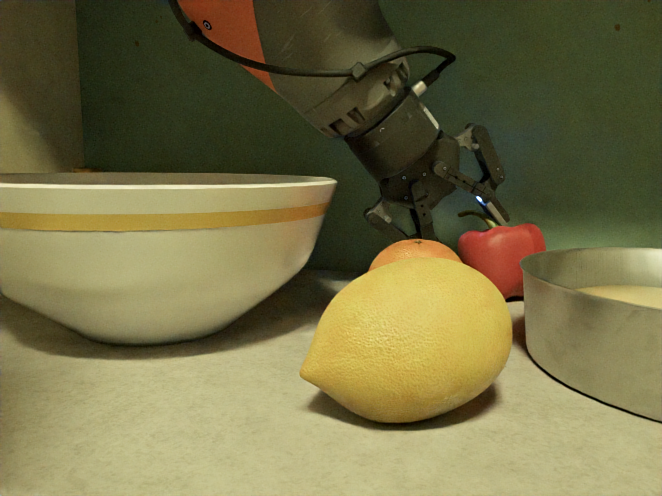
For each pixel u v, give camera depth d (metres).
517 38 0.563
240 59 0.413
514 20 0.561
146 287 0.309
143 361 0.347
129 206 0.284
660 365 0.265
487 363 0.252
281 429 0.262
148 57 0.649
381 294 0.253
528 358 0.361
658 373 0.267
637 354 0.272
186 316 0.345
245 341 0.388
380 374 0.242
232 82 0.632
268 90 0.625
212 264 0.318
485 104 0.579
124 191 0.280
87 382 0.314
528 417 0.278
